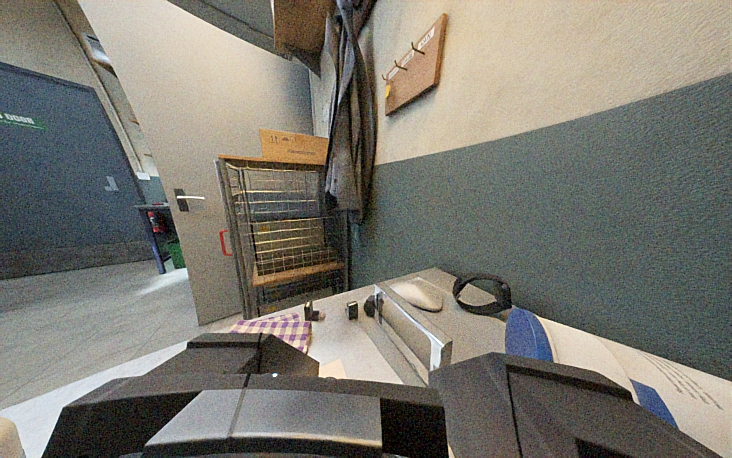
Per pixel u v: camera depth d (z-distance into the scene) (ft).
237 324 0.927
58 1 7.390
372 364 0.788
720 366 0.803
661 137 0.806
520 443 0.182
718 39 0.758
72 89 7.705
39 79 7.487
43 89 7.549
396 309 1.119
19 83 7.423
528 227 1.109
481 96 1.271
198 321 4.868
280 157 3.234
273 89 4.690
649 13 0.838
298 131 5.152
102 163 8.168
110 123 7.975
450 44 1.447
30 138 7.624
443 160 1.561
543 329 0.643
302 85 5.001
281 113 4.864
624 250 0.876
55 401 0.781
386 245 2.505
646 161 0.826
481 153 1.291
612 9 0.894
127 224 8.731
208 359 0.191
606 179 0.889
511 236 1.184
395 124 2.074
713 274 0.774
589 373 0.191
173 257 8.077
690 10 0.791
